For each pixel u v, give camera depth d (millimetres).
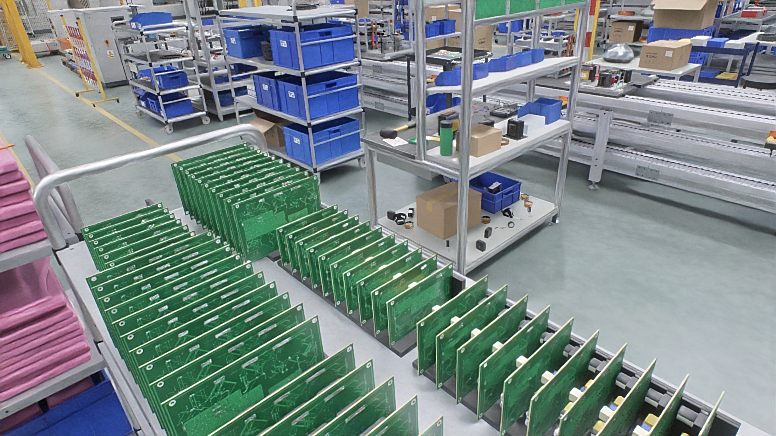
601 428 490
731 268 2780
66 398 1743
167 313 660
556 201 3277
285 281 926
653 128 4111
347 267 828
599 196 3682
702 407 526
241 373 553
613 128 3546
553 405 585
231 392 552
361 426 501
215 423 550
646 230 3202
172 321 629
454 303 694
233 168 1080
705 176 3198
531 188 3863
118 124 6093
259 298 672
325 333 789
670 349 2237
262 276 708
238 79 6106
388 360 729
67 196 1291
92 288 684
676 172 3326
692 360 2171
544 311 659
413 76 4840
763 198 2997
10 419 1666
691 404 555
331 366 548
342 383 514
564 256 2968
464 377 633
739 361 2154
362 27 5641
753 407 1936
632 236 3142
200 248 781
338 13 3649
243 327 624
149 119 6240
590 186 3807
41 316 1394
